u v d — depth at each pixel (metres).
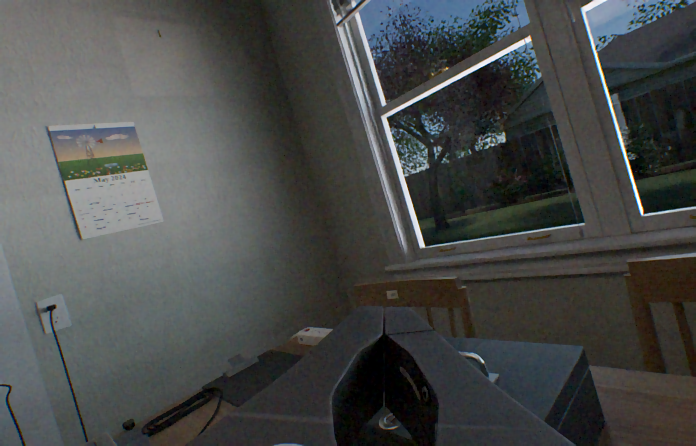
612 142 1.069
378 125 1.691
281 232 1.844
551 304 1.243
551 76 1.144
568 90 1.111
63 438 1.177
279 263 1.804
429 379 0.089
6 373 1.120
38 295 1.203
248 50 1.917
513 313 1.351
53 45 1.359
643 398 0.489
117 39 1.509
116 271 1.357
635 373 0.543
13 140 1.235
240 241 1.694
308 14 1.772
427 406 0.089
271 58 2.004
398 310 0.128
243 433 0.073
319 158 1.955
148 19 1.607
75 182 1.320
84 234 1.308
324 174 1.955
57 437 1.168
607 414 0.480
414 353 0.101
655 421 0.446
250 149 1.817
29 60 1.303
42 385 1.169
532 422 0.074
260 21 2.002
